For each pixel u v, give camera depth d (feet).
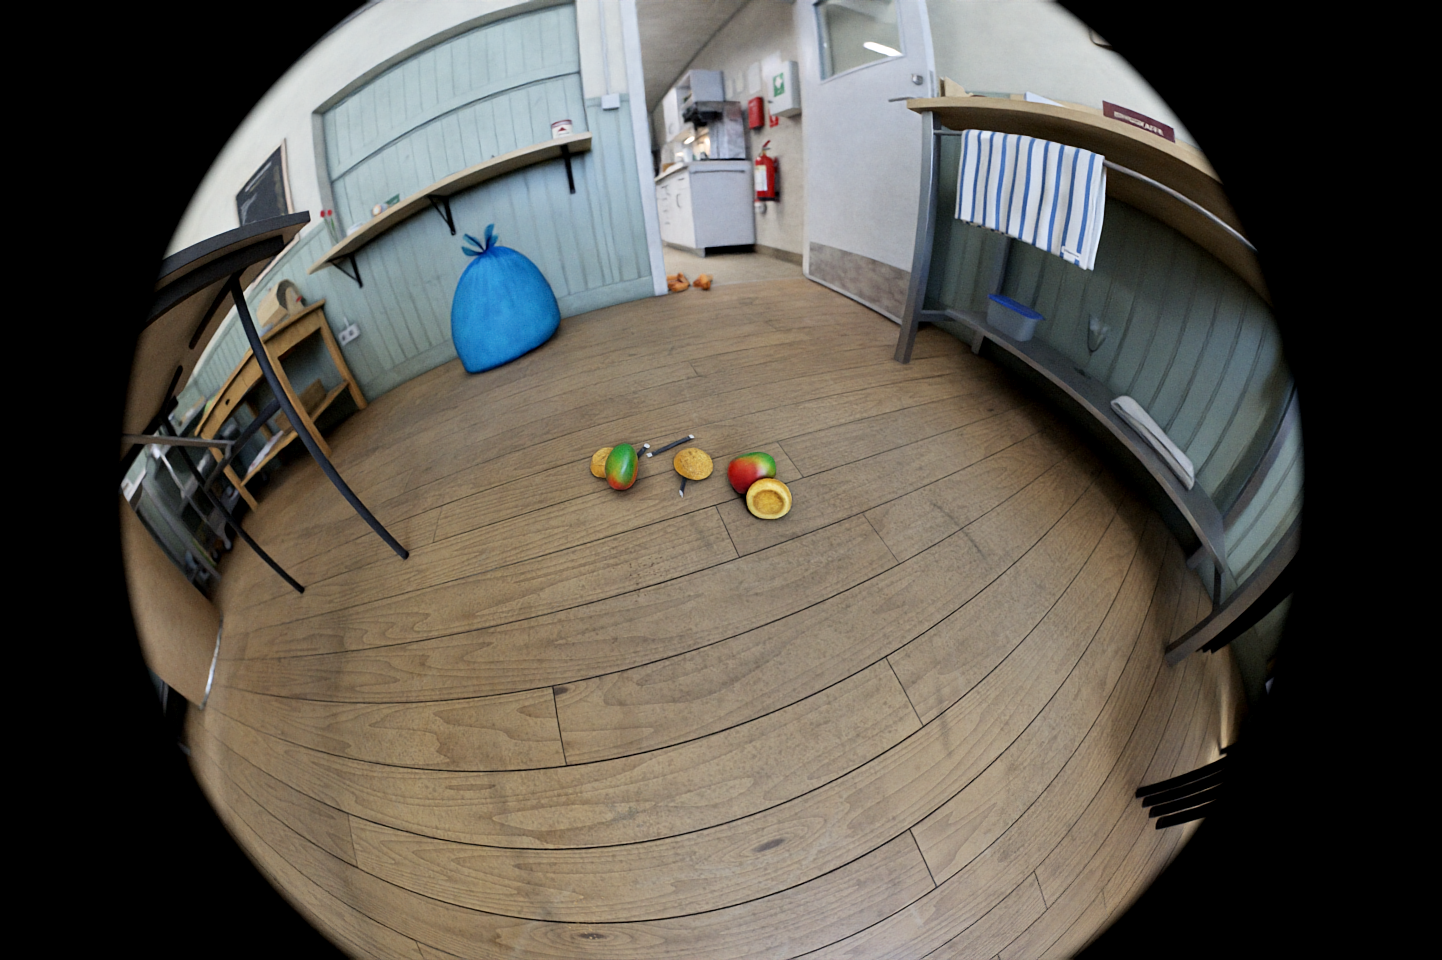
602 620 1.523
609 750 1.092
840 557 1.677
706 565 1.712
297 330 2.182
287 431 2.719
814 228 5.029
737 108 5.301
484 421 2.953
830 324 3.974
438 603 1.568
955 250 3.191
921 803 0.787
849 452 2.228
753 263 7.341
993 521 1.704
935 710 1.063
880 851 0.679
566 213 3.933
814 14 1.450
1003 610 1.305
